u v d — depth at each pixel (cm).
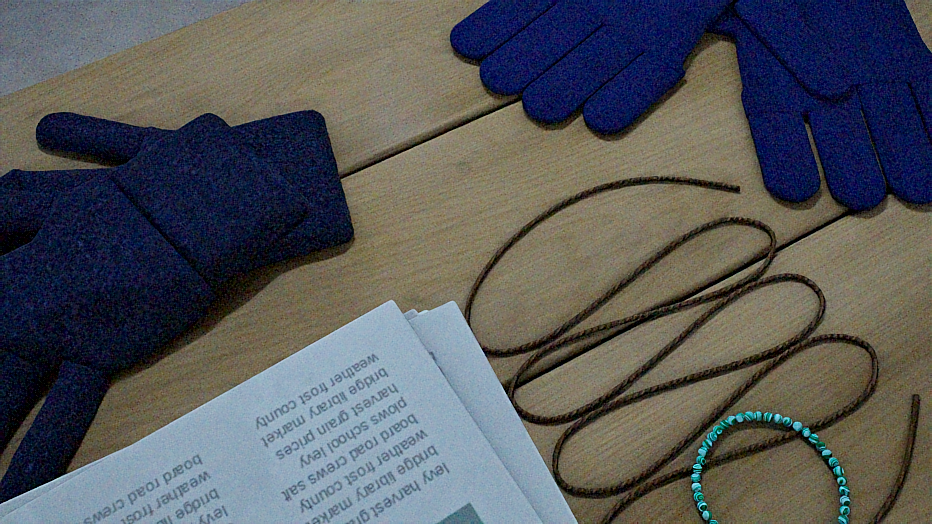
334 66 49.2
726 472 37.3
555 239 43.2
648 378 39.5
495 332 40.8
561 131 46.5
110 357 39.5
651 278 42.0
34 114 47.9
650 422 38.4
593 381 39.4
